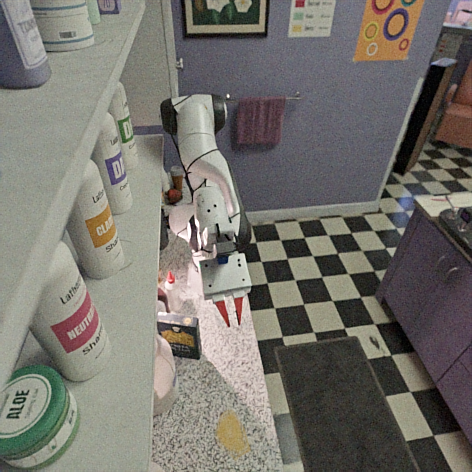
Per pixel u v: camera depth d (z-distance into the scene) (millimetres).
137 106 1100
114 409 459
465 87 4219
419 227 1921
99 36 530
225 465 897
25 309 157
